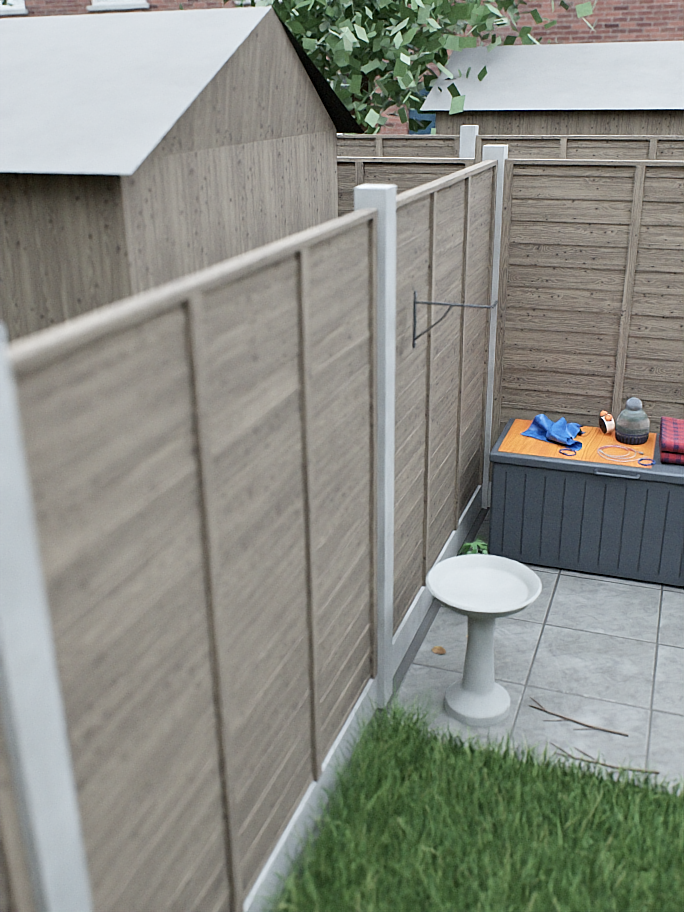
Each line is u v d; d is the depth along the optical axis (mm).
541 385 4738
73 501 1530
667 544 4167
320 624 2786
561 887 2679
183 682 1982
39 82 3117
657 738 3282
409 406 3457
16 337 3025
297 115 3767
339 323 2632
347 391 2773
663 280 4356
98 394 1566
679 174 4169
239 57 3150
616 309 4472
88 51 3239
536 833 2810
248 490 2185
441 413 3957
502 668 3683
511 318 4669
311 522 2565
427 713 3195
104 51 3215
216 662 2099
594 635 3889
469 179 3873
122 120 2807
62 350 1433
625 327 4474
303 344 2366
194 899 2169
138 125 2765
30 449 1414
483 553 4098
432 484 3951
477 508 4942
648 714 3404
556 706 3456
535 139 6118
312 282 2411
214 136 3164
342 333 2675
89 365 1528
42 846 1491
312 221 4093
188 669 1994
